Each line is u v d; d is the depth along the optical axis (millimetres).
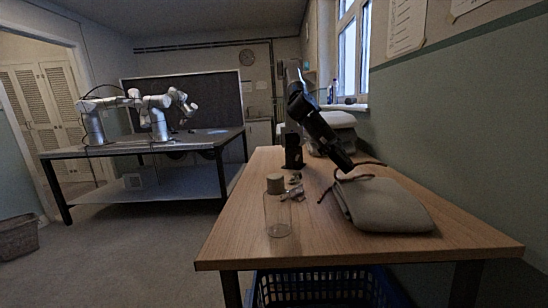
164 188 2324
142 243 1730
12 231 1598
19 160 1969
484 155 428
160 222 2039
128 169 3337
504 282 405
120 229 1965
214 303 1153
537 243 347
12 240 1610
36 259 1625
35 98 3133
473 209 462
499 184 402
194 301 1174
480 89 428
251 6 2767
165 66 3723
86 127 1835
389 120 796
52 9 2312
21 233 1645
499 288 415
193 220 2033
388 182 525
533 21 333
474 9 430
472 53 440
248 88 3796
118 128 3187
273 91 3764
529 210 355
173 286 1284
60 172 3455
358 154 980
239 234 432
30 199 2034
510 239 363
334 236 405
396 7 700
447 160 526
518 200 371
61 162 3396
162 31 3409
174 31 3446
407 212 409
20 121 3228
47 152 1894
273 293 1046
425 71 584
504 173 392
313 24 2250
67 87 3082
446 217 440
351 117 964
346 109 1235
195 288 1259
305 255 360
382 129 856
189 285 1283
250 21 3258
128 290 1278
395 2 704
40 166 3432
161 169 3100
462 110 474
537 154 339
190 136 2310
